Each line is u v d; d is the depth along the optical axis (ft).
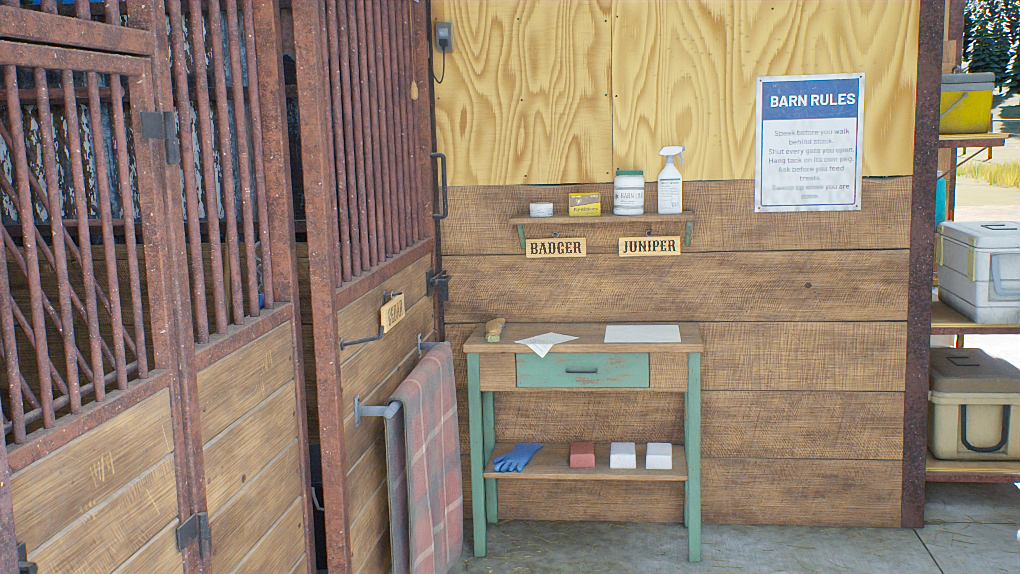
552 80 13.245
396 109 10.650
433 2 13.256
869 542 13.265
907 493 13.603
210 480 6.579
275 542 7.764
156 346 6.022
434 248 12.188
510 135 13.429
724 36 12.901
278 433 7.831
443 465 10.627
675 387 12.476
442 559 10.408
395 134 10.695
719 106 13.052
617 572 12.582
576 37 13.117
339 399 8.312
